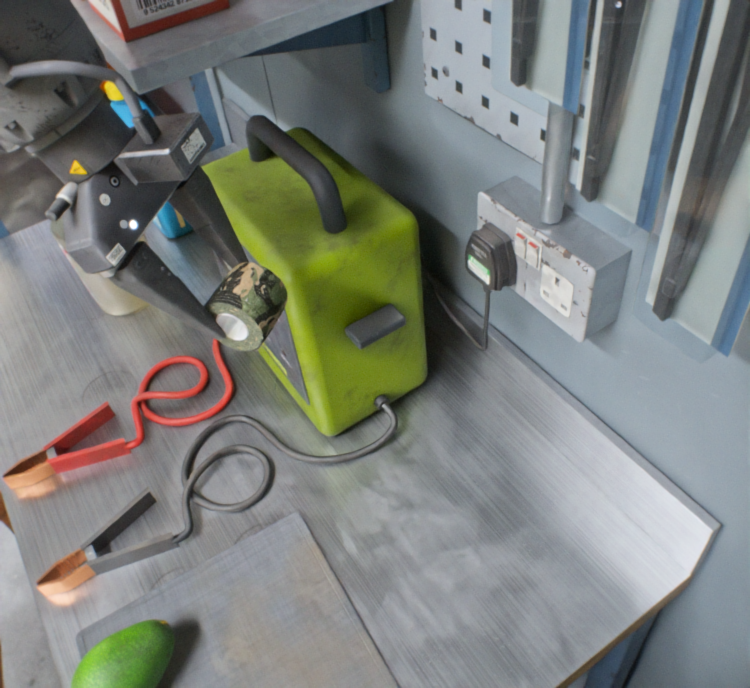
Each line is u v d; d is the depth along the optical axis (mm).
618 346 655
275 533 773
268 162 797
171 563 764
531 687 645
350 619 700
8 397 954
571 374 746
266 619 708
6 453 889
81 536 797
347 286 704
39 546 794
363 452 827
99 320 1043
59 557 782
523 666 658
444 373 910
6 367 994
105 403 899
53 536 801
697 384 588
